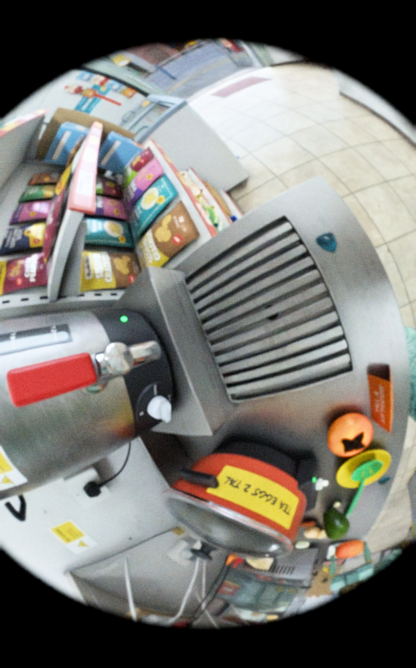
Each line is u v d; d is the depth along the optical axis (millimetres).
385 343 155
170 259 436
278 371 259
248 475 193
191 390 243
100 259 390
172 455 409
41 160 206
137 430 193
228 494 163
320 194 168
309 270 209
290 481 181
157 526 266
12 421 65
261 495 156
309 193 178
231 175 849
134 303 292
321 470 221
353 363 175
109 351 92
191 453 428
